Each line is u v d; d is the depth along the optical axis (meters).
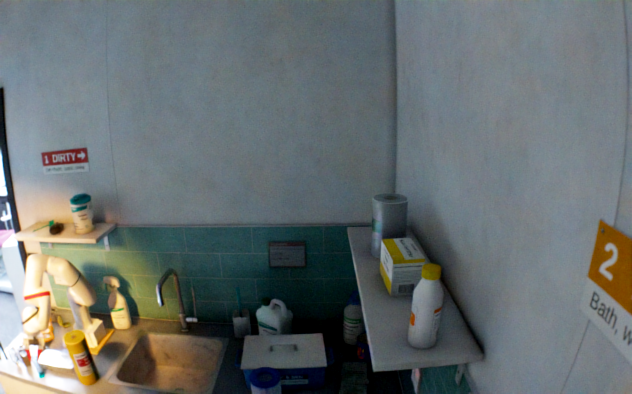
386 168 1.547
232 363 1.484
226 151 1.542
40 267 1.246
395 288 0.855
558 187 0.425
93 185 1.594
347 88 1.460
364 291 0.889
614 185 0.307
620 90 0.280
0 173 4.857
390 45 1.405
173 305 1.749
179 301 1.654
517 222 0.546
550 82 0.421
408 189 1.328
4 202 4.471
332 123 1.501
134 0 1.356
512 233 0.563
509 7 0.498
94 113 1.499
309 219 1.616
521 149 0.525
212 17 1.385
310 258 1.658
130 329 1.674
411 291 0.859
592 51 0.318
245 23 1.392
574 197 0.388
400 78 1.372
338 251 1.646
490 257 0.649
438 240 0.980
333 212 1.605
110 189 1.598
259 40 1.412
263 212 1.612
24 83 1.451
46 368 1.298
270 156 1.544
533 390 0.446
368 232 1.251
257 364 1.307
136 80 1.459
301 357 1.347
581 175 0.371
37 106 1.486
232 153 1.544
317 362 1.317
